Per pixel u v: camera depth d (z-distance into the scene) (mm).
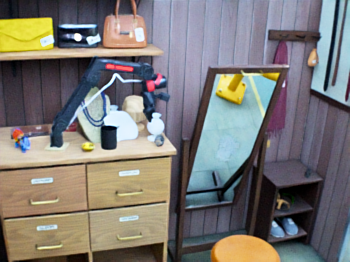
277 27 2344
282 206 2554
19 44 1838
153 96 1923
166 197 2003
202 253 2572
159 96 1923
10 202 1764
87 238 1954
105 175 1859
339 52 2206
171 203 2571
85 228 1930
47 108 2113
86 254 2174
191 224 2681
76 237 1934
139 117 2054
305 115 2640
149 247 2447
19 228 1824
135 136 2009
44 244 1895
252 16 2273
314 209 2567
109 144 1854
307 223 2633
